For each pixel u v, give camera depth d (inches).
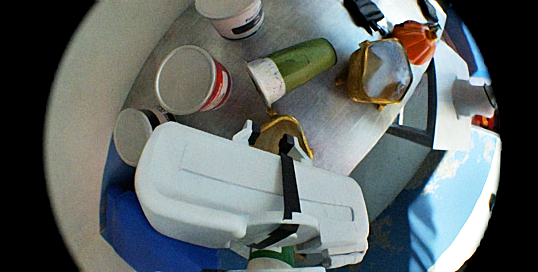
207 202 3.49
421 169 47.62
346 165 14.35
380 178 50.48
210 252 21.99
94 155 12.61
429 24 8.89
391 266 33.27
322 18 11.49
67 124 6.28
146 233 16.69
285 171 5.02
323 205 5.21
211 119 13.72
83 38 3.61
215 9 7.71
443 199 31.45
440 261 19.14
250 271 2.82
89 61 5.86
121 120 9.35
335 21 11.50
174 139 4.17
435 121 15.68
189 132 4.58
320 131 13.75
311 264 59.76
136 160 10.00
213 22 8.88
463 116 14.55
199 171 3.98
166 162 3.62
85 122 8.99
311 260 59.12
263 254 9.20
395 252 35.99
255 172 4.77
